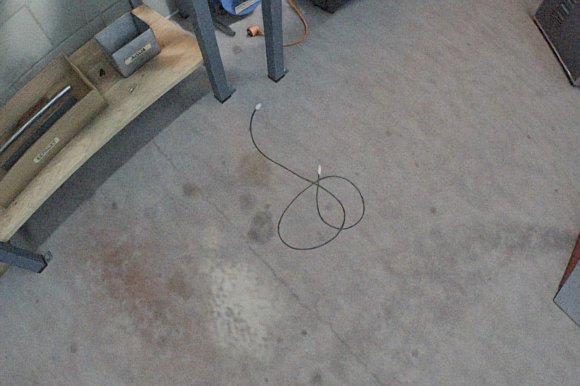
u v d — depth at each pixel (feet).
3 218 2.208
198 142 3.164
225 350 2.376
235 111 3.312
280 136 3.182
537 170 3.015
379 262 2.668
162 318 2.472
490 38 3.866
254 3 3.753
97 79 2.806
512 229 2.752
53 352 2.280
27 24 2.511
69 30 2.972
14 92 2.843
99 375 2.233
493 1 4.273
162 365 2.306
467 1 4.215
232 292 2.575
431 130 3.212
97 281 2.583
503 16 4.115
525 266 2.595
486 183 2.958
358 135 3.183
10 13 2.278
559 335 2.286
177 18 3.985
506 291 2.510
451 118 3.278
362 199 2.894
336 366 2.320
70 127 2.430
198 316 2.488
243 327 2.456
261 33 3.710
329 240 2.741
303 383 2.267
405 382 2.242
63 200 2.907
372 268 2.648
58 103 2.664
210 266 2.664
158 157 3.099
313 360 2.344
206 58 2.763
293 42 3.730
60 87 2.750
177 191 2.949
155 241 2.750
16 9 2.307
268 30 2.820
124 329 2.417
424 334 2.401
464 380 2.211
